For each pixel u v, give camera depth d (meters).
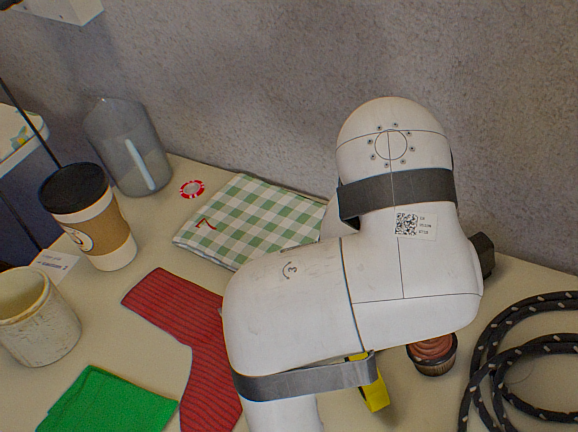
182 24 1.114
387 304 0.499
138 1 1.122
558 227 1.061
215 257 1.162
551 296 1.062
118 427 0.992
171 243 1.212
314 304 0.495
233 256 1.158
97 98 1.362
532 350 1.002
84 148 1.515
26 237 2.002
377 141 0.510
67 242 1.235
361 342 0.524
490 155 1.021
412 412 0.977
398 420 0.972
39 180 1.716
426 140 0.516
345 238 0.522
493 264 1.094
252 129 1.219
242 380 0.511
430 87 0.983
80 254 1.215
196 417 0.992
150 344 1.086
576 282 1.089
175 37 1.142
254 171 1.302
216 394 1.010
